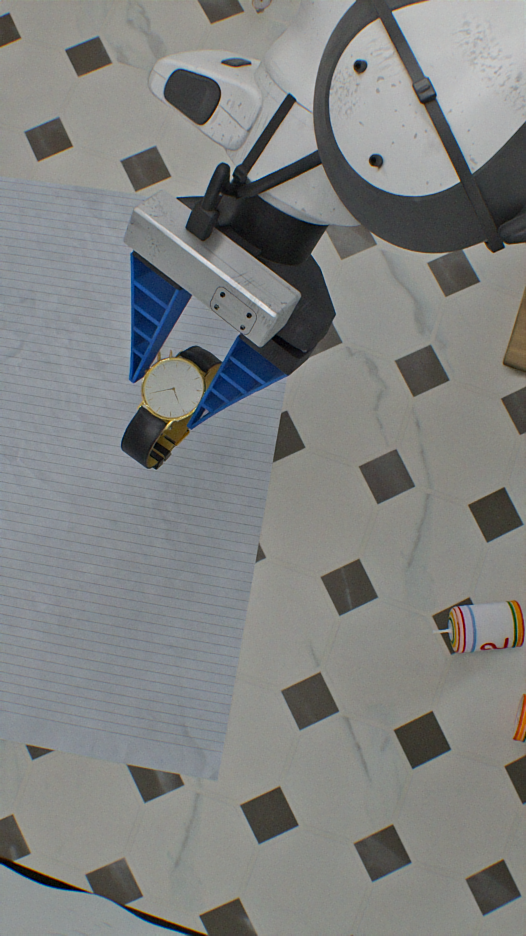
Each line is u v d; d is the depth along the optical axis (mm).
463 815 780
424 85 289
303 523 825
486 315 863
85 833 773
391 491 832
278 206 462
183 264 457
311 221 468
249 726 793
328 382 849
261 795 782
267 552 820
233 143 447
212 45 913
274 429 840
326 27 403
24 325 855
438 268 871
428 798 783
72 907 716
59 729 789
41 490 827
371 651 806
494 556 822
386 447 839
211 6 922
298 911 764
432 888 768
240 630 807
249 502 828
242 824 777
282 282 459
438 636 809
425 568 819
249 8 922
